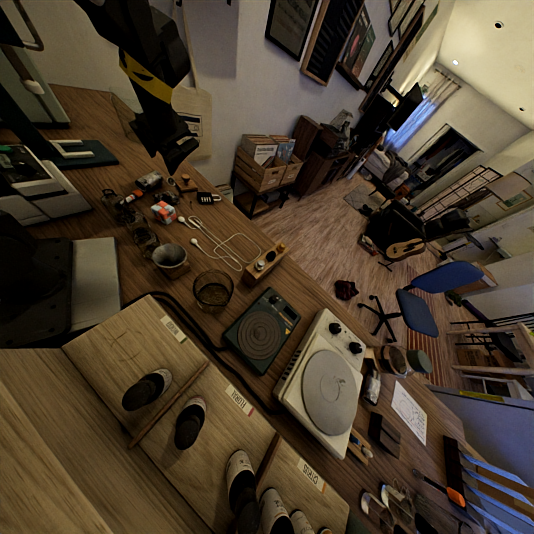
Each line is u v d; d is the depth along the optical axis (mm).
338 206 2987
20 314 202
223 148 1174
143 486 144
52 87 468
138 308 239
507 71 2627
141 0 164
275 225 1931
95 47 496
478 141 4149
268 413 276
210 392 223
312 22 956
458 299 2928
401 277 2563
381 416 327
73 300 238
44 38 427
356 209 3272
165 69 240
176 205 427
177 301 306
